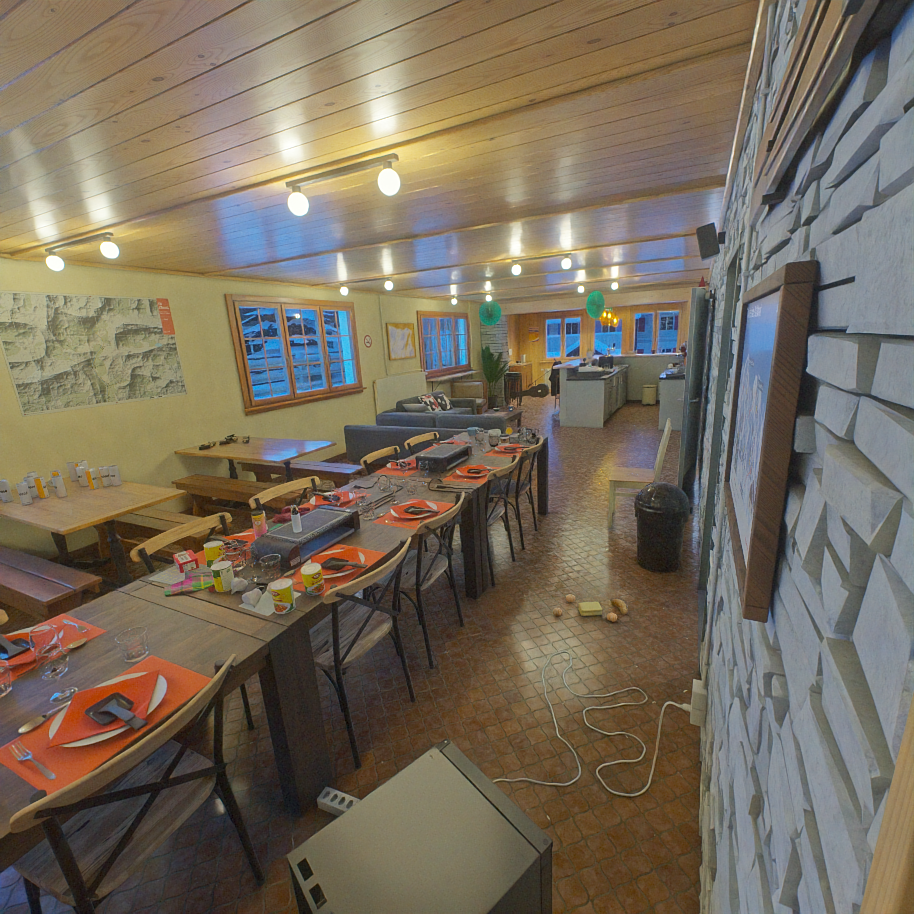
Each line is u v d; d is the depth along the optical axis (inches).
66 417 155.55
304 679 66.82
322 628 82.84
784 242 34.58
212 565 73.78
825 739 16.78
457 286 294.06
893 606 11.89
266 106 62.98
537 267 229.82
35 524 112.41
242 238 136.42
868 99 16.75
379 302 302.50
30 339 145.63
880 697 12.15
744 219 69.38
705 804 56.12
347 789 72.09
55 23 45.27
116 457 169.99
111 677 55.06
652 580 126.89
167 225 118.29
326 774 72.66
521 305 421.09
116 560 127.95
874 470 14.54
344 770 75.35
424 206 114.16
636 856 60.74
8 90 55.94
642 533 130.75
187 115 64.30
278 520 99.62
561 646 102.17
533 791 70.19
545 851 42.11
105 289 163.09
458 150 81.34
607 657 97.95
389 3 45.09
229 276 203.83
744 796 29.78
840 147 19.83
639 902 55.86
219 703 52.52
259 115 65.33
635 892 56.87
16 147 70.86
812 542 19.13
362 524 97.40
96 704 49.62
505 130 74.46
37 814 36.04
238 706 90.15
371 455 143.97
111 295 164.88
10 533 144.71
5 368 140.94
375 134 73.27
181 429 190.94
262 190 93.53
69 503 126.11
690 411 177.58
